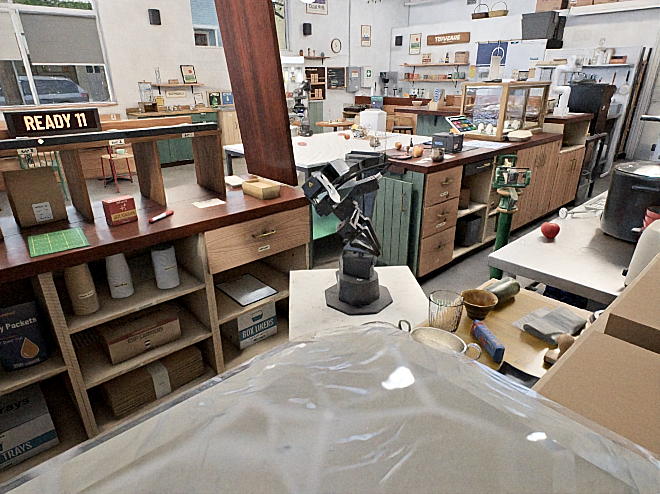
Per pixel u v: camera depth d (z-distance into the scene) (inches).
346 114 347.76
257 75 82.05
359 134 165.01
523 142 142.00
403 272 57.46
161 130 72.11
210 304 74.99
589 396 7.92
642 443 6.91
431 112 202.43
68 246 58.19
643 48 263.07
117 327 70.39
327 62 373.94
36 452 64.17
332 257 142.76
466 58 361.08
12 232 64.05
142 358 70.07
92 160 255.48
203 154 85.70
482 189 136.75
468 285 122.93
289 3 334.45
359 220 37.96
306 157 131.86
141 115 263.76
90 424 66.42
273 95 80.61
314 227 144.36
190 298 81.11
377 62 415.05
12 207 66.13
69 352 60.89
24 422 62.08
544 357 35.08
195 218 69.52
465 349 32.81
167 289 71.20
